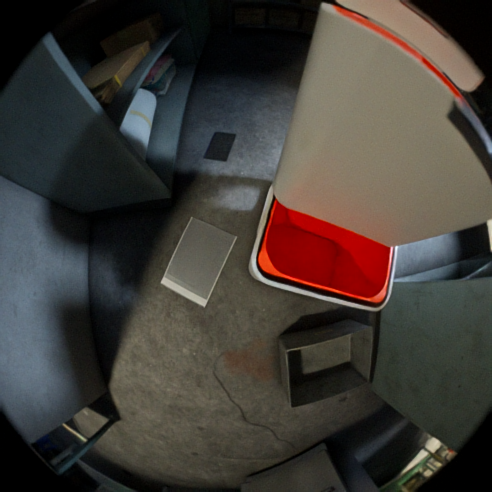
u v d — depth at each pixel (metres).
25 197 0.301
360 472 0.303
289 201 0.339
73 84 0.114
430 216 0.180
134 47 0.323
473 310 0.182
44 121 0.139
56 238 0.506
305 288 0.687
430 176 0.122
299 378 0.660
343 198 0.257
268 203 0.383
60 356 0.401
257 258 0.671
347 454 0.513
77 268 0.642
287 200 0.340
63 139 0.223
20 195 0.271
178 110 0.727
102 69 0.304
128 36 0.292
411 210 0.197
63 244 0.552
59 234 0.525
